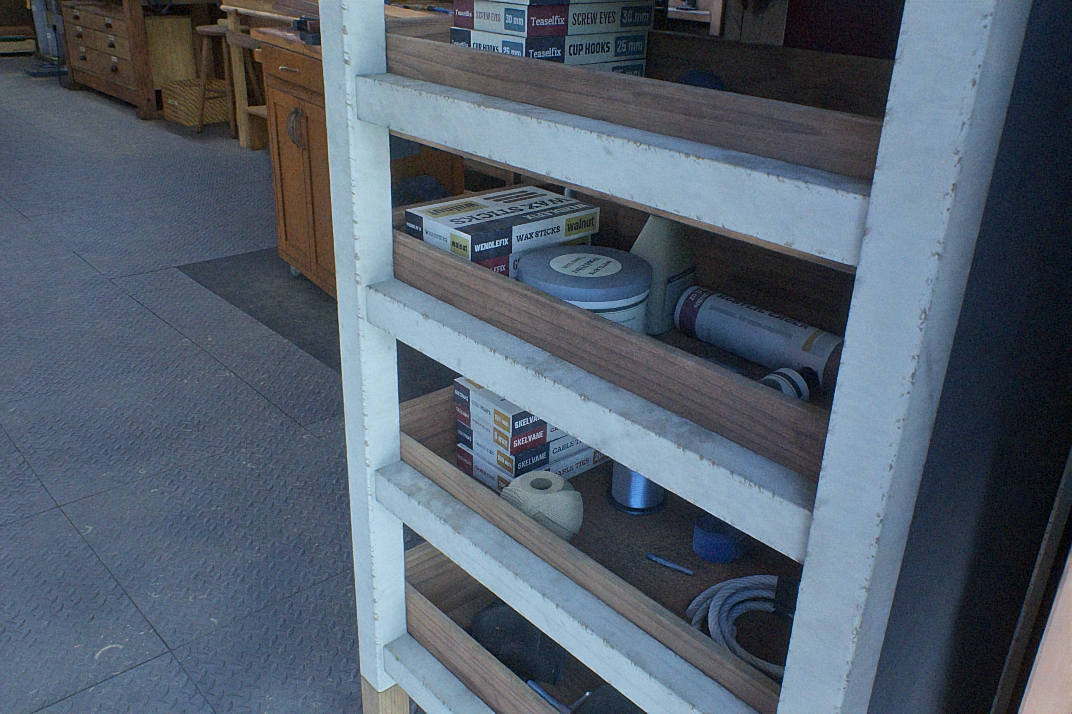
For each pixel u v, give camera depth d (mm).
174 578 1895
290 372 2773
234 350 2902
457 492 934
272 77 3147
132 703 1591
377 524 1005
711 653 715
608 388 707
